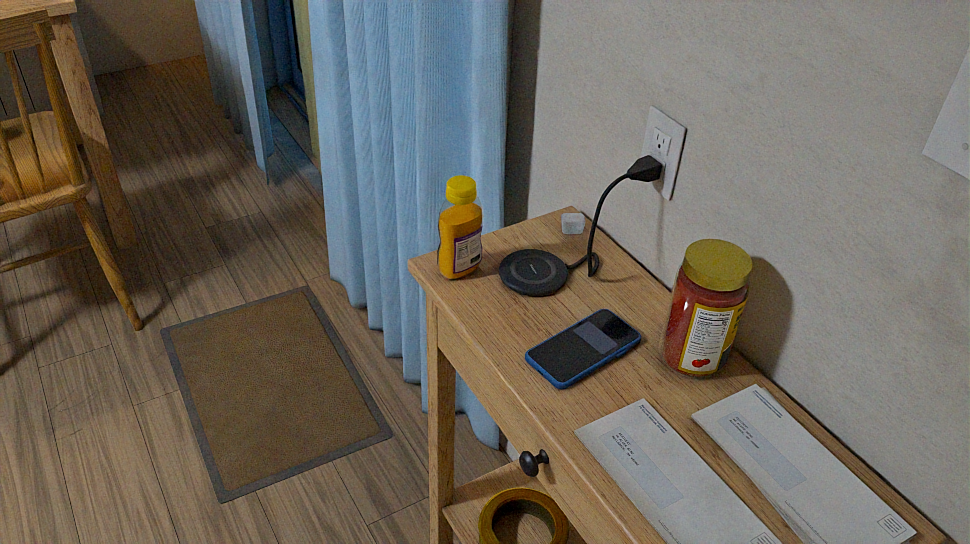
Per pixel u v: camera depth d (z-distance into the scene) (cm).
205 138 295.8
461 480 186.3
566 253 122.5
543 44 128.1
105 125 300.3
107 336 217.5
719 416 98.0
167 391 203.6
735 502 89.2
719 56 96.6
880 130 81.0
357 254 213.8
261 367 209.8
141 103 313.7
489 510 148.8
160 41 335.5
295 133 298.9
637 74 110.6
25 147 204.2
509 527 152.6
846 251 89.2
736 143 98.6
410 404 203.1
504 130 136.1
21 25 161.7
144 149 288.7
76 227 253.1
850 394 95.1
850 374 94.2
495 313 111.8
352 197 201.9
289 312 225.9
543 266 118.2
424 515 179.0
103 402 200.2
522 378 102.8
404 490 183.7
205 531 174.1
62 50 205.1
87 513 176.5
